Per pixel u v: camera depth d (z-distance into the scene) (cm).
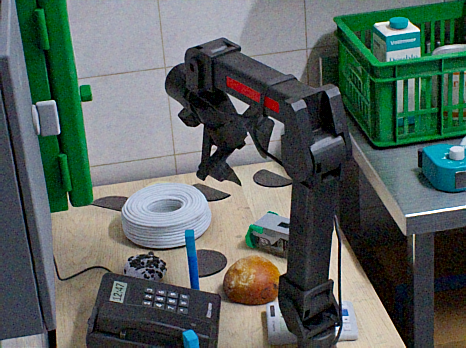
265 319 182.2
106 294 179.4
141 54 222.6
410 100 206.9
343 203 236.2
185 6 219.9
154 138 231.0
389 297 229.7
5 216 97.2
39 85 118.3
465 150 188.7
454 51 211.0
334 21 219.3
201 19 221.7
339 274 163.7
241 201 220.6
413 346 195.6
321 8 225.1
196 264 187.1
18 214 97.3
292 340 174.7
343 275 192.7
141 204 211.1
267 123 179.8
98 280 197.3
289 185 225.4
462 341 205.3
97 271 200.2
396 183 190.3
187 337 157.6
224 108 170.1
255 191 224.1
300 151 149.4
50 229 117.5
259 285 184.6
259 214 215.2
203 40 223.6
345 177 233.5
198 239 208.0
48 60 117.6
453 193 185.4
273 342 174.9
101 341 169.4
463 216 181.7
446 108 201.9
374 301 184.6
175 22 221.0
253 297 185.0
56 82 118.5
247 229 210.1
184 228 204.4
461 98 201.9
